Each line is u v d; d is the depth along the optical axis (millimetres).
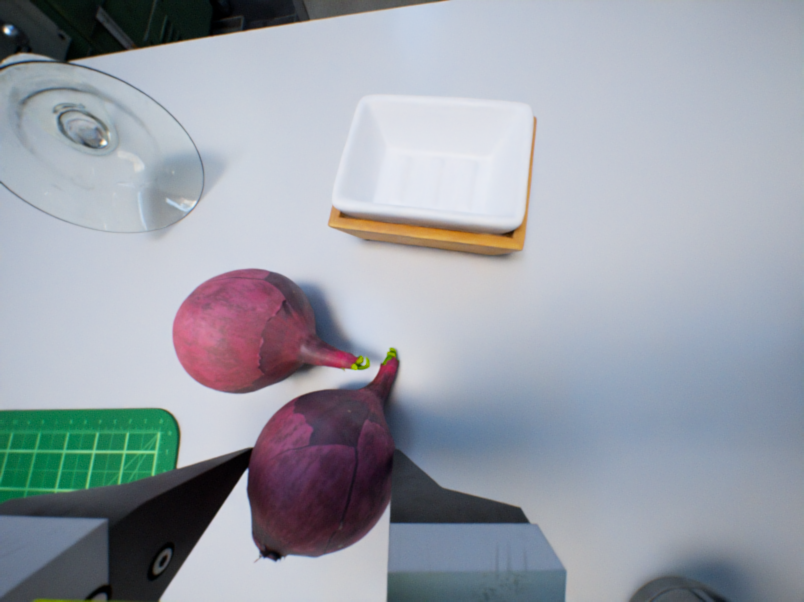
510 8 230
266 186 211
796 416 143
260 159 218
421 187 172
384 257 188
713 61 199
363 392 139
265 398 173
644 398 153
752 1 209
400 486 80
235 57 249
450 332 172
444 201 168
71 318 201
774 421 144
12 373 195
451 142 169
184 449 171
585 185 186
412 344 172
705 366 153
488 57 220
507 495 148
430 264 183
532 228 182
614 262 172
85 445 175
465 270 180
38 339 199
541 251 178
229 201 211
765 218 169
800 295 157
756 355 152
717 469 141
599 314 165
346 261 190
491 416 158
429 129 166
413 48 230
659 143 188
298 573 149
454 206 166
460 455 155
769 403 146
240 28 1318
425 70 223
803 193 170
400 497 73
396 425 162
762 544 132
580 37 216
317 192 205
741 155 180
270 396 173
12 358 198
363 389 143
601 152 190
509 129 155
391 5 748
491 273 178
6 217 231
